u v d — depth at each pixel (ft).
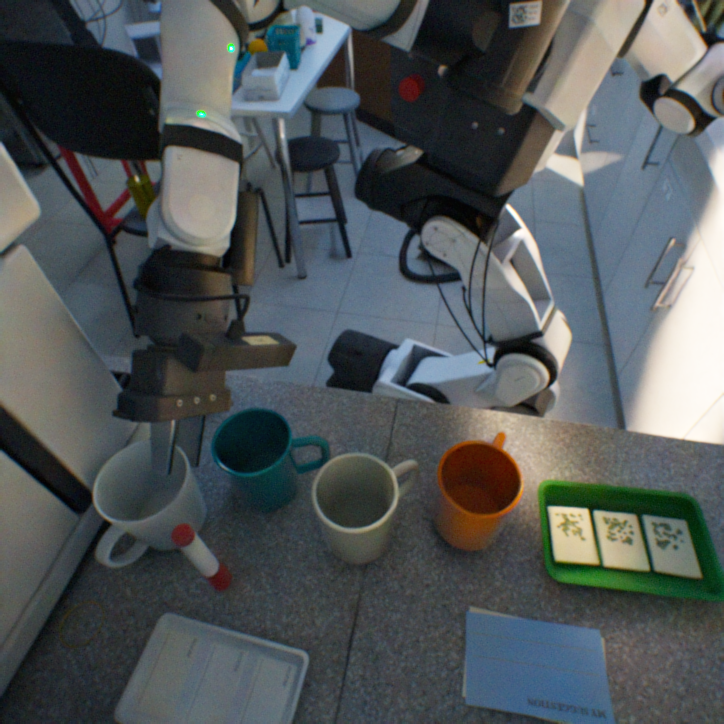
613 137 6.534
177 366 1.522
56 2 5.541
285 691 1.419
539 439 1.981
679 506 1.763
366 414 2.074
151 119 3.989
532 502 1.805
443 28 1.575
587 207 7.374
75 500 1.570
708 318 3.593
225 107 1.541
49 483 1.460
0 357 1.233
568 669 1.451
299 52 5.792
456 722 1.382
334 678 1.454
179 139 1.376
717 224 3.649
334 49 6.288
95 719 1.403
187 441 1.698
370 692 1.430
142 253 7.455
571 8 1.806
